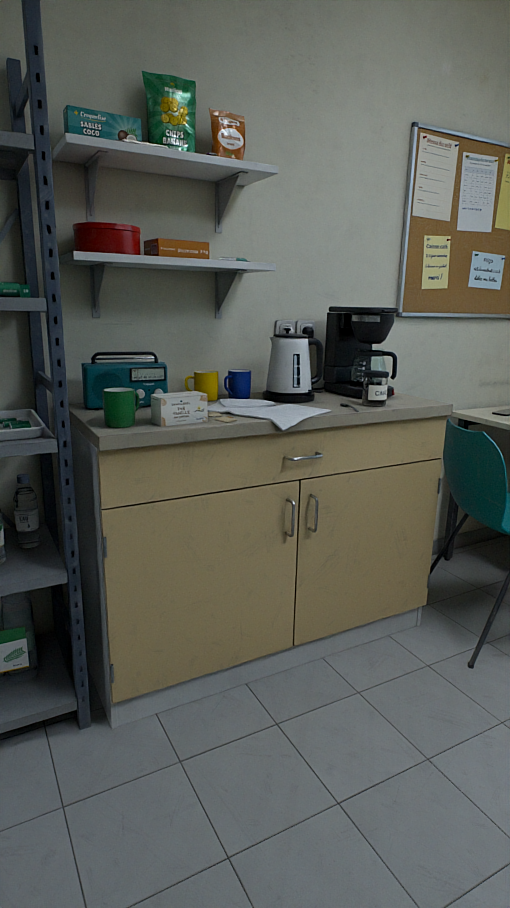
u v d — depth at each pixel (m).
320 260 2.073
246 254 1.927
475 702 1.745
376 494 1.849
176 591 1.568
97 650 1.670
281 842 1.275
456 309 2.441
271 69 1.815
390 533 1.926
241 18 1.732
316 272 2.077
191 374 1.936
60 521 1.839
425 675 1.865
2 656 1.582
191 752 1.525
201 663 1.670
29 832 1.286
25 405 1.701
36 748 1.527
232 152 1.734
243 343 2.003
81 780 1.428
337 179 2.026
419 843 1.279
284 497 1.670
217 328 1.941
